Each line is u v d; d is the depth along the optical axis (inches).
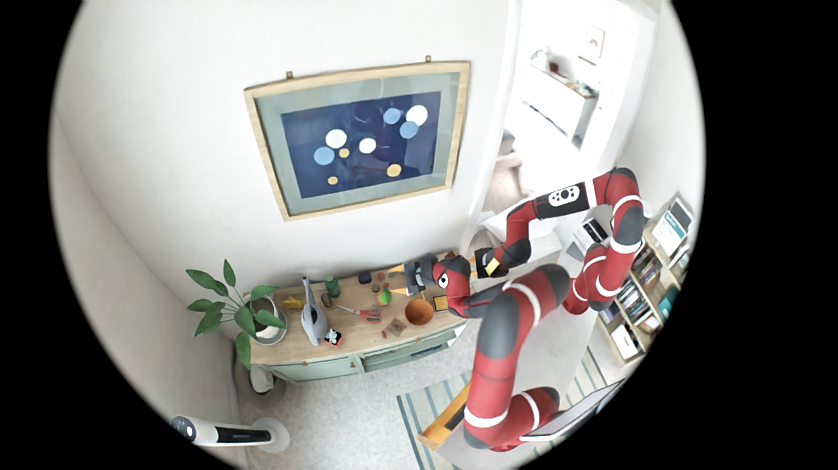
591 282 26.34
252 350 32.92
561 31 133.56
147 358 22.81
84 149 19.51
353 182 33.31
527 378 27.01
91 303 16.04
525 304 14.63
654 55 36.59
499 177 112.33
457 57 27.81
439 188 37.36
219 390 38.79
